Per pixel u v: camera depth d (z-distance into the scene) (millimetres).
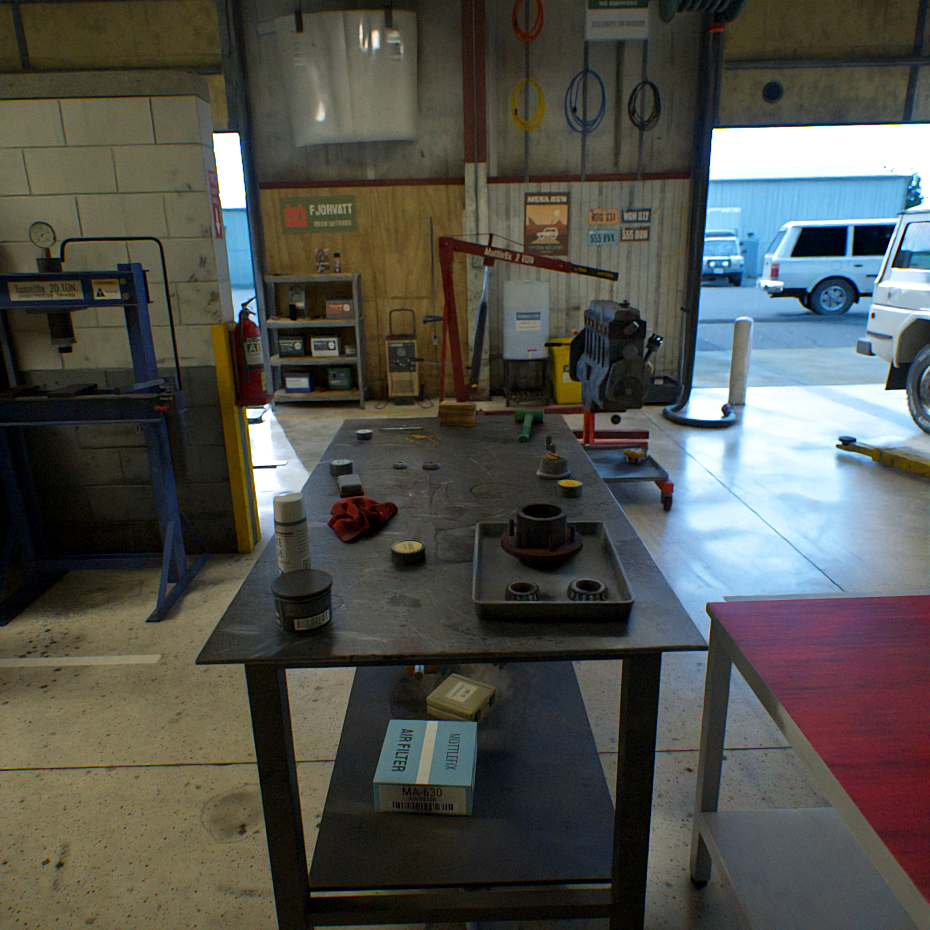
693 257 7059
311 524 1833
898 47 6563
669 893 1752
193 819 2017
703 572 3439
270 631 1323
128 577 3535
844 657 1369
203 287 3377
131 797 2104
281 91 6814
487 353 7194
